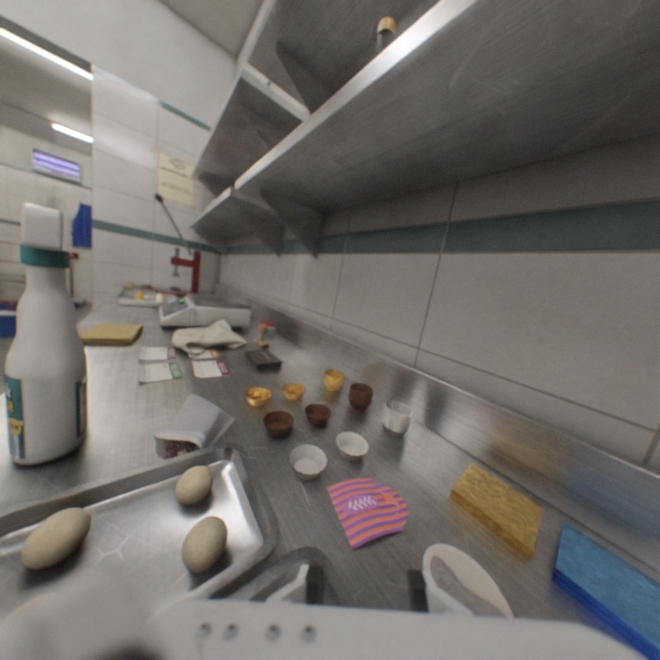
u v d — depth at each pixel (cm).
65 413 24.1
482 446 36.3
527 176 34.5
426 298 46.6
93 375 41.7
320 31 51.8
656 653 16.8
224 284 175.2
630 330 26.7
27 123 315.1
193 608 10.4
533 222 33.8
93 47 125.1
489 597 19.0
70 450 25.2
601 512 26.7
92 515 19.8
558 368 31.3
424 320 46.8
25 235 20.5
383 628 9.2
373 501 25.7
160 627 9.5
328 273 72.7
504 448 34.0
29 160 355.3
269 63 61.8
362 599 17.7
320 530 22.1
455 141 32.1
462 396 38.8
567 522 27.9
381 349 55.2
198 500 21.6
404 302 50.6
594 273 29.0
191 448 27.7
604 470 26.6
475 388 39.2
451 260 42.9
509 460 33.5
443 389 41.3
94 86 128.3
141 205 151.4
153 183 152.6
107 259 147.2
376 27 49.1
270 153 47.6
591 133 27.0
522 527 24.4
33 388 22.0
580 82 21.6
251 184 60.6
